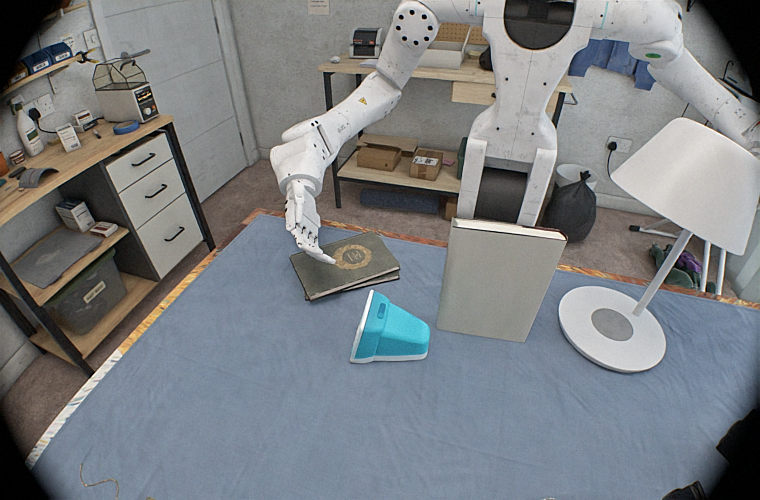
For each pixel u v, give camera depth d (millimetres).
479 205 883
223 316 636
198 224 1848
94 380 528
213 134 2410
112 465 427
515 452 450
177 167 1634
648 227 2070
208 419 487
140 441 457
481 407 501
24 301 1035
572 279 700
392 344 533
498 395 515
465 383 531
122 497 397
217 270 731
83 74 1449
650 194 386
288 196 624
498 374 542
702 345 563
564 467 431
